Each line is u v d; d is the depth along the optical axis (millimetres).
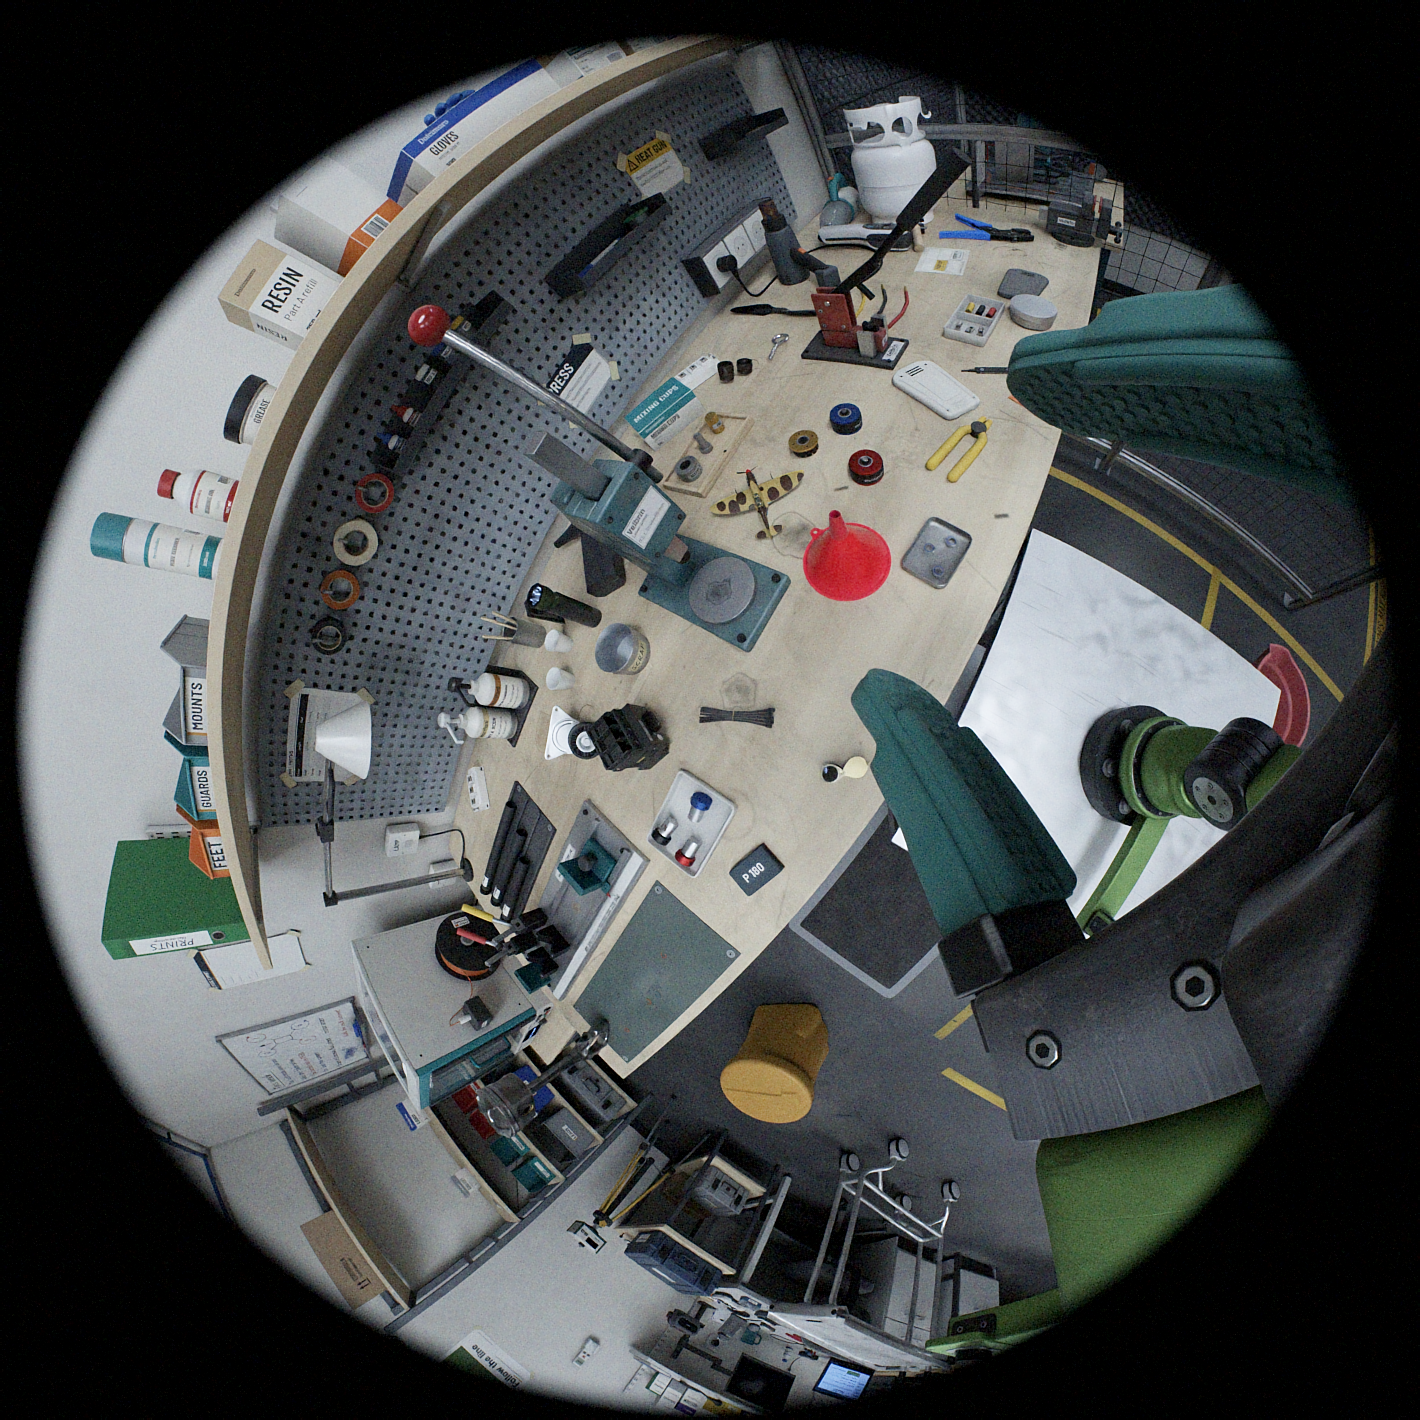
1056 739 385
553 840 654
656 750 500
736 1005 1386
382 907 757
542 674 689
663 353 547
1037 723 400
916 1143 905
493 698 620
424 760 686
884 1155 955
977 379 330
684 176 240
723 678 506
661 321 487
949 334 330
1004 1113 763
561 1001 632
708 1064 1424
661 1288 574
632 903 561
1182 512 597
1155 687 304
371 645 480
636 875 542
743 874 458
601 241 295
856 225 333
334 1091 738
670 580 490
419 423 304
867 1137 1015
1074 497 845
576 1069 1542
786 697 464
